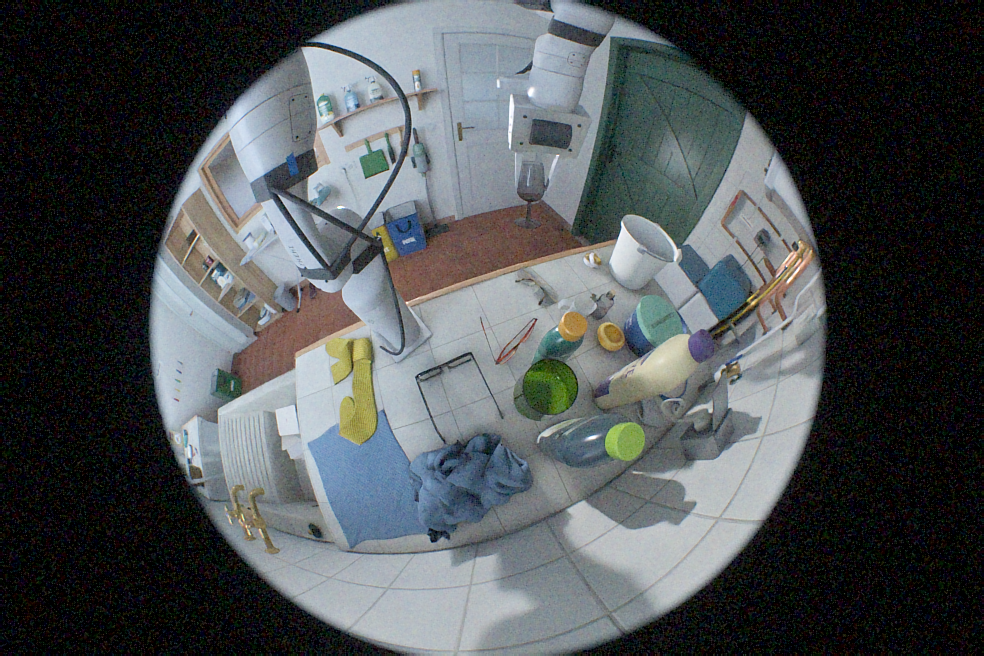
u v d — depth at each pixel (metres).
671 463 0.225
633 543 0.111
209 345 0.881
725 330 0.622
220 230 0.587
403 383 0.435
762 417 0.090
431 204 1.746
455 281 1.714
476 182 1.808
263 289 1.322
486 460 0.300
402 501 0.309
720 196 0.456
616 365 0.437
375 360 0.461
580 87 0.120
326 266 0.182
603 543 0.144
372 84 0.554
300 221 0.131
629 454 0.146
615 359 0.444
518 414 0.400
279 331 1.553
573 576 0.104
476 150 1.488
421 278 1.743
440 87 0.825
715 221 0.567
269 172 0.069
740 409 0.162
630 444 0.150
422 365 0.454
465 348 0.471
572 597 0.067
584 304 0.518
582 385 0.421
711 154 0.374
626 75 0.414
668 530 0.092
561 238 1.956
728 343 0.465
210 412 0.636
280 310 1.589
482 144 1.449
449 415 0.403
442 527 0.240
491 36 0.421
